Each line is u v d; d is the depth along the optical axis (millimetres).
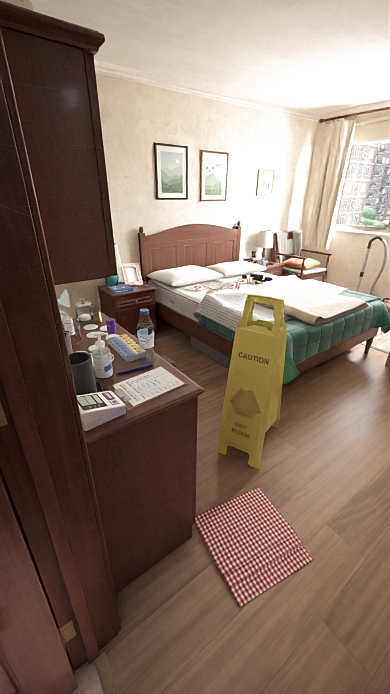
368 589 1249
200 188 3496
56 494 718
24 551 667
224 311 2460
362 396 2418
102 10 1821
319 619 1160
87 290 3160
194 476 1254
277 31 2027
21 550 661
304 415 2203
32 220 491
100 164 646
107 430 875
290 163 4189
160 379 1101
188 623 1143
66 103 575
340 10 1802
